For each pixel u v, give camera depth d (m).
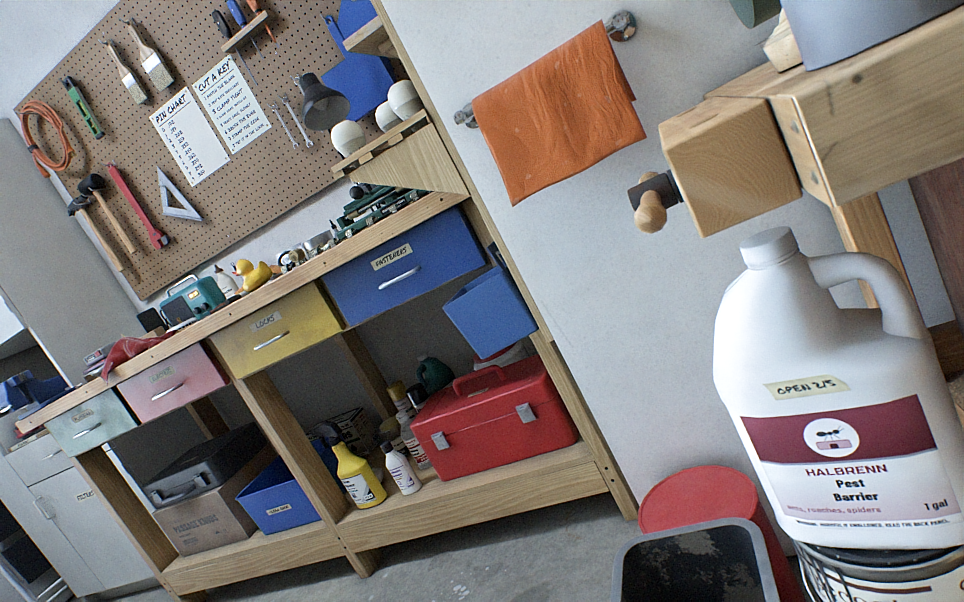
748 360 0.480
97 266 2.290
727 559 0.790
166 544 2.002
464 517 1.461
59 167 2.126
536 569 1.324
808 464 0.486
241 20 1.725
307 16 1.702
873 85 0.276
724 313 0.496
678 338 0.926
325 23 1.694
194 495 1.880
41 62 2.068
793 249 0.459
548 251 0.937
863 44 0.304
